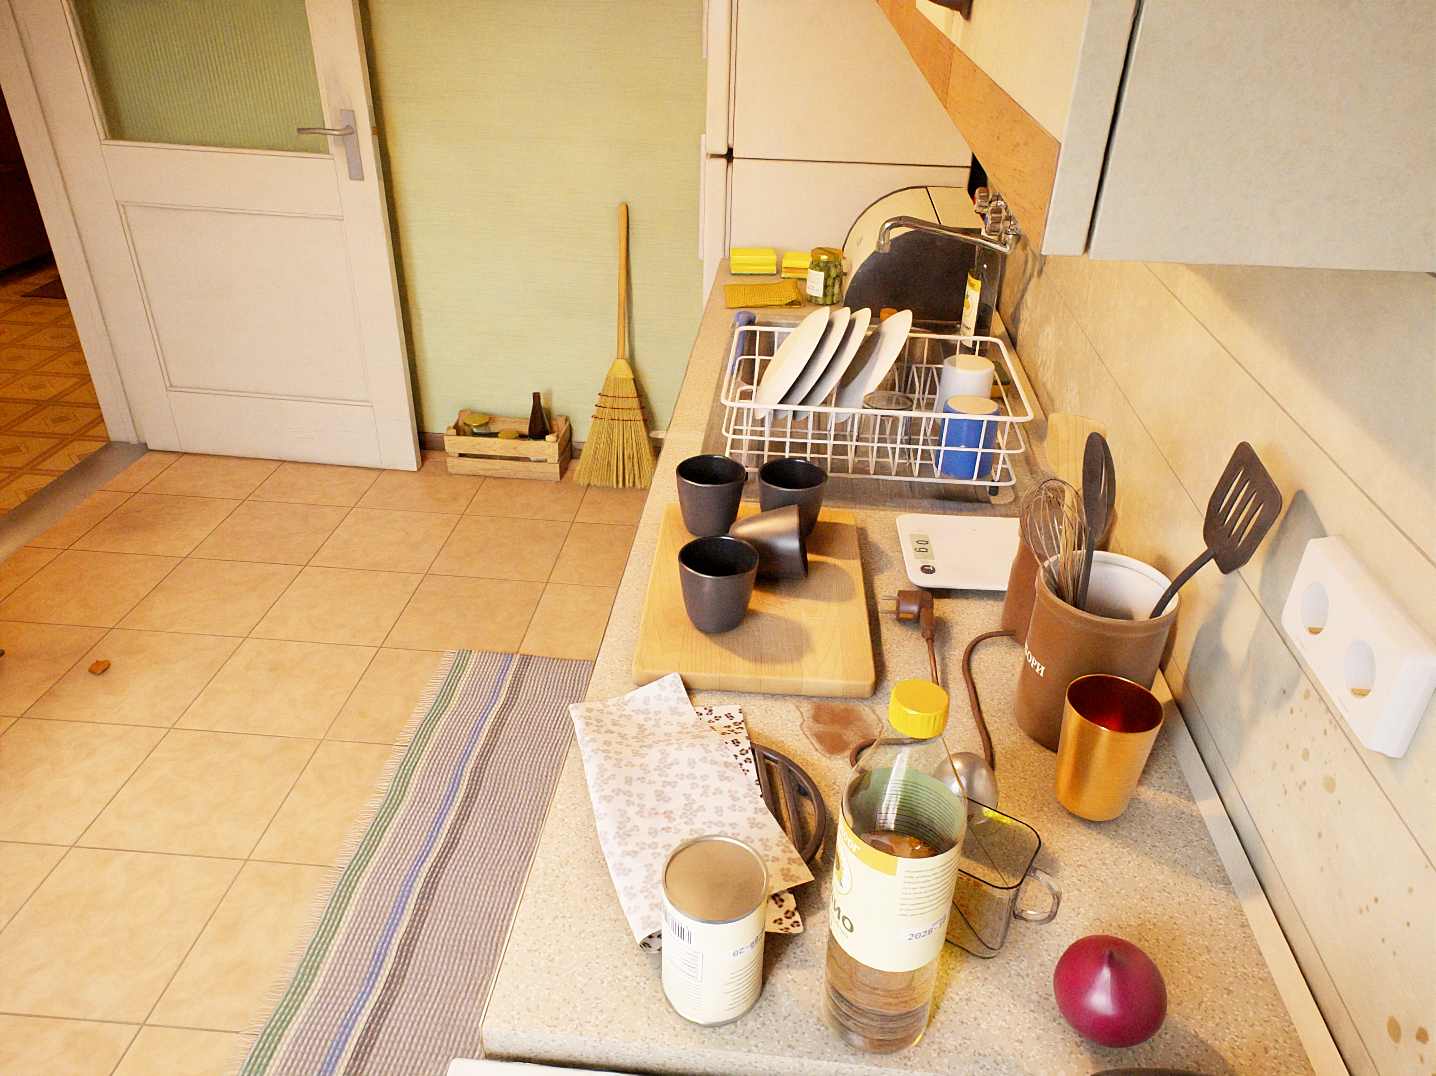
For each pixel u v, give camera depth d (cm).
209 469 332.9
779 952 80.1
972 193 261.7
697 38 280.9
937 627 117.8
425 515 310.8
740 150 237.6
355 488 324.4
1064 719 90.2
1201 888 86.7
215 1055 163.7
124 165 296.3
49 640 254.0
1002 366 189.3
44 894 189.5
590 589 278.3
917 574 124.1
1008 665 112.1
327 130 277.8
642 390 332.7
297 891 190.7
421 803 209.1
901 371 210.1
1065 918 83.6
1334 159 41.6
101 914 185.9
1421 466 68.1
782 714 104.1
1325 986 75.7
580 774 96.2
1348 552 74.9
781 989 77.4
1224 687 94.9
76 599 269.1
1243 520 83.7
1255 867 87.0
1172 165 42.2
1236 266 98.6
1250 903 84.9
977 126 63.0
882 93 229.1
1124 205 43.1
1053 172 42.9
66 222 310.6
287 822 204.9
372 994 172.3
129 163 295.8
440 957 178.5
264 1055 163.1
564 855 87.8
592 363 329.7
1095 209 43.9
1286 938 81.5
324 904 188.3
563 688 241.2
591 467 325.5
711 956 71.0
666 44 282.3
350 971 176.0
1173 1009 77.0
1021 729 103.1
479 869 195.0
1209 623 99.0
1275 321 89.8
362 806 208.9
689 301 316.8
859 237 225.7
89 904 187.7
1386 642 67.0
